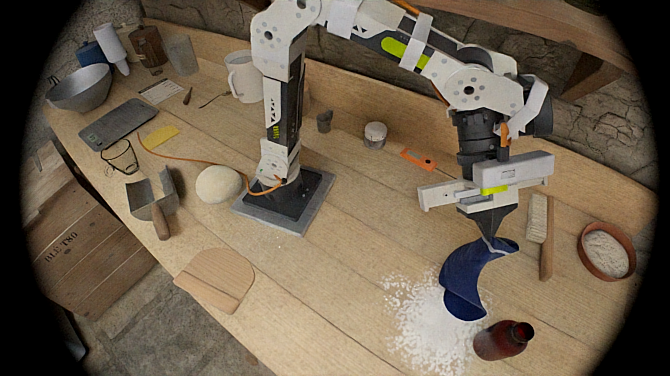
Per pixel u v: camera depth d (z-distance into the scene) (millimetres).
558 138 583
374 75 779
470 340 461
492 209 373
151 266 1464
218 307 493
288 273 553
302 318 497
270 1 776
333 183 703
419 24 301
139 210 592
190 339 1235
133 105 938
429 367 436
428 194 374
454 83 302
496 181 297
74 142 855
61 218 956
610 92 456
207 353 1199
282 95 399
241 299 510
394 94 736
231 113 911
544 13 276
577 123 541
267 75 383
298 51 372
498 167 291
